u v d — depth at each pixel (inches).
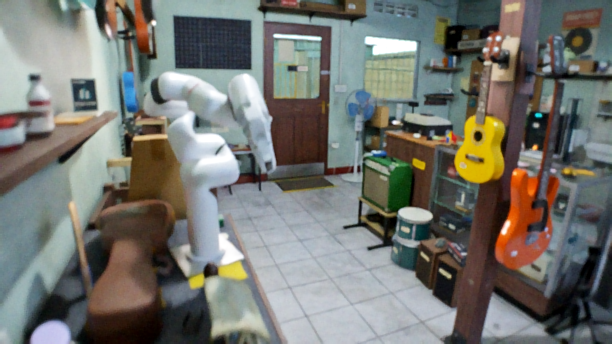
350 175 182.73
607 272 74.57
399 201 105.90
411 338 67.65
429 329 70.30
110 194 58.35
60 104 39.55
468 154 53.70
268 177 175.00
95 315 23.86
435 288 81.17
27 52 30.58
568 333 67.41
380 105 191.11
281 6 146.65
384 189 106.38
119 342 24.78
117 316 24.26
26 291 26.86
